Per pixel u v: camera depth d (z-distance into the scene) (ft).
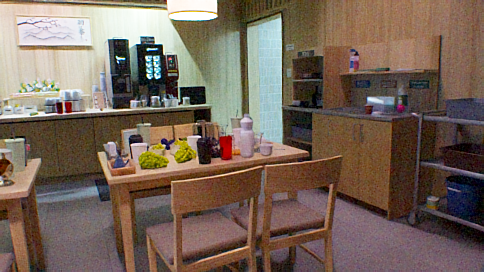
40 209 10.734
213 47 18.864
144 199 11.496
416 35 9.868
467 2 8.470
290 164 5.092
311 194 11.527
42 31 15.249
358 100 12.081
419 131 8.306
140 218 9.889
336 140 10.766
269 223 5.332
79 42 15.961
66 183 13.541
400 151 9.064
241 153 6.767
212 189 4.575
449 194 8.148
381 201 9.336
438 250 7.507
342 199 10.953
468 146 8.471
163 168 6.094
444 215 7.971
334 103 12.080
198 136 7.190
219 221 5.999
